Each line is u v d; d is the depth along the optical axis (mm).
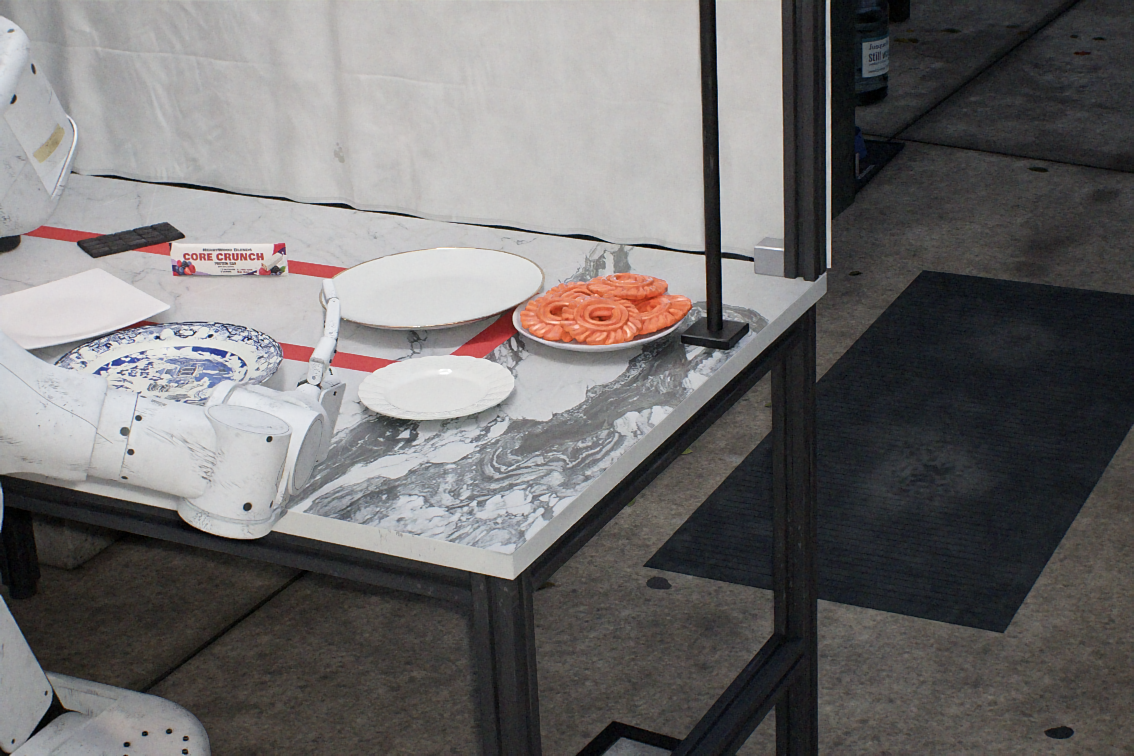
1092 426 4028
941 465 3912
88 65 3249
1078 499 3774
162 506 2353
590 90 2890
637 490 2426
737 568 3604
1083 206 5102
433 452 2382
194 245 2885
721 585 3566
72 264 2965
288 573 3671
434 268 2855
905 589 3518
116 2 3182
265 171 3172
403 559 2242
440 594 2237
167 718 2549
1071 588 3505
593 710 3245
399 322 2702
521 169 2976
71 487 2405
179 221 3103
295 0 3040
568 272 2852
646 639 3423
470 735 3200
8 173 2011
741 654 3369
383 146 3065
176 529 2371
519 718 2251
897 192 5249
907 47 6383
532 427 2429
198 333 2667
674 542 3699
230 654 3440
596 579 3604
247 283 2870
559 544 2298
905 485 3848
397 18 2979
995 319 4504
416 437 2419
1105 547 3622
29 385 1897
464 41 2942
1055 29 6485
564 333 2616
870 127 5715
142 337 2662
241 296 2829
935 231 4998
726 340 2594
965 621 3422
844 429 4065
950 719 3179
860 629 3420
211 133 3199
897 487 3841
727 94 2809
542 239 2968
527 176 2974
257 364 2578
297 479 2030
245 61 3118
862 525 3721
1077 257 4811
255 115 3144
